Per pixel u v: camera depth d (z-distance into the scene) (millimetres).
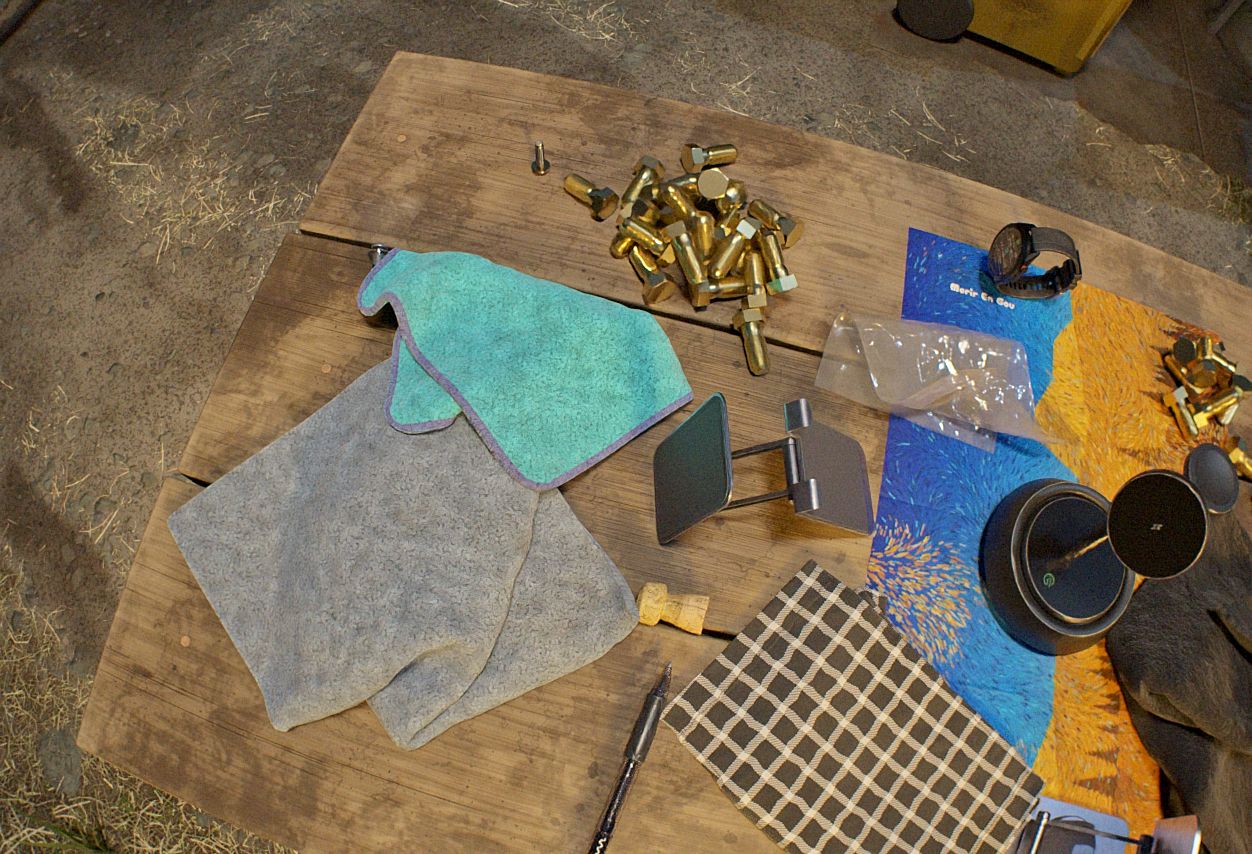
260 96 1638
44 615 1183
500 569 411
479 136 567
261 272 1456
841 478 441
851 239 541
